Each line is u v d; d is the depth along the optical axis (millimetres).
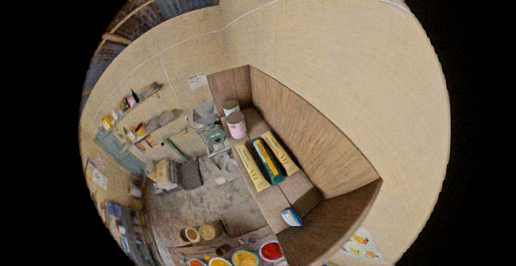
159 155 1516
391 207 84
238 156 539
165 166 1434
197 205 1466
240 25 479
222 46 1091
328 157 302
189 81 1165
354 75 154
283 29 255
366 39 88
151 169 1282
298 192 411
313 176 415
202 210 1418
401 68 51
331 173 305
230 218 1393
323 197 381
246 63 648
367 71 123
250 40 467
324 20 136
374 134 151
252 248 700
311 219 258
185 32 693
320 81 245
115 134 554
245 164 465
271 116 595
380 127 133
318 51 204
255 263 501
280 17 231
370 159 169
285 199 394
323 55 198
